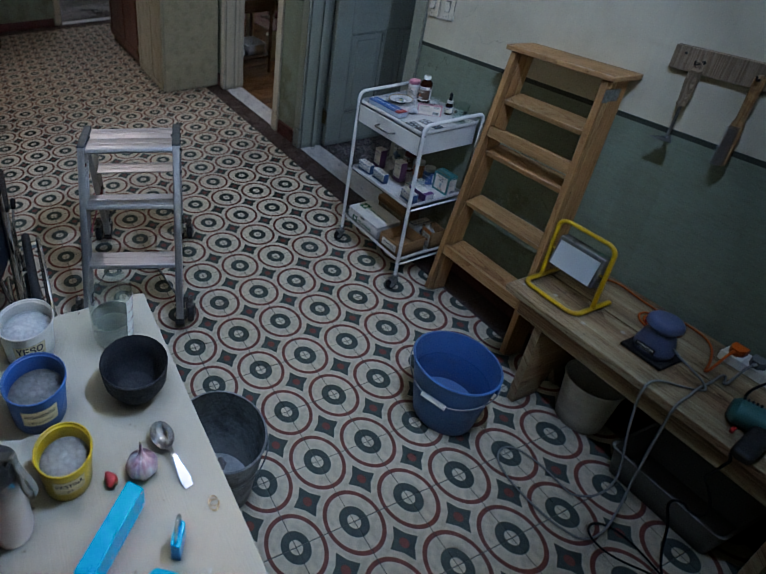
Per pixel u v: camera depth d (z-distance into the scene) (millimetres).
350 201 3170
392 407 1966
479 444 1831
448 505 1661
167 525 916
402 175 2506
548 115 1902
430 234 2502
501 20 2124
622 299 1780
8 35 6668
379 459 1796
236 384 2075
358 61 3558
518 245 2240
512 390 1956
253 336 2284
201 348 2236
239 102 4552
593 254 1701
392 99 2467
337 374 2100
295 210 3106
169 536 901
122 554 880
